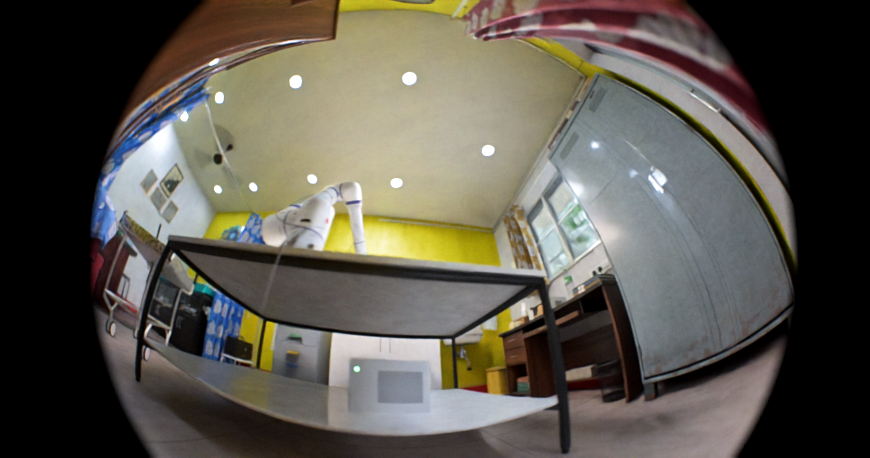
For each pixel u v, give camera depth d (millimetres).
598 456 290
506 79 1487
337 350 1660
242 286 764
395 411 617
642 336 624
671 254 518
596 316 1379
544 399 610
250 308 1119
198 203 1769
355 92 1521
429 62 1343
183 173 1185
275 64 917
